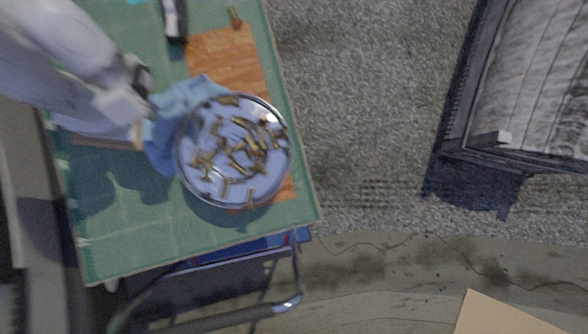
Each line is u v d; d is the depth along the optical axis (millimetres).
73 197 819
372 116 1646
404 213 1627
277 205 819
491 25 1502
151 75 569
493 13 1524
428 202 1630
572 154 1216
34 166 984
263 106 738
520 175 1624
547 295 1615
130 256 813
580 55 1236
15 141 947
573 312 1613
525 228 1627
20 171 938
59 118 742
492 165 1586
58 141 824
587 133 1221
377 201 1629
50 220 999
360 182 1633
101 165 822
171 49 835
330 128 1643
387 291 1612
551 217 1629
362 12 1667
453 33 1664
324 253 1618
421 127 1645
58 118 742
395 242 1621
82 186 820
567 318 1612
